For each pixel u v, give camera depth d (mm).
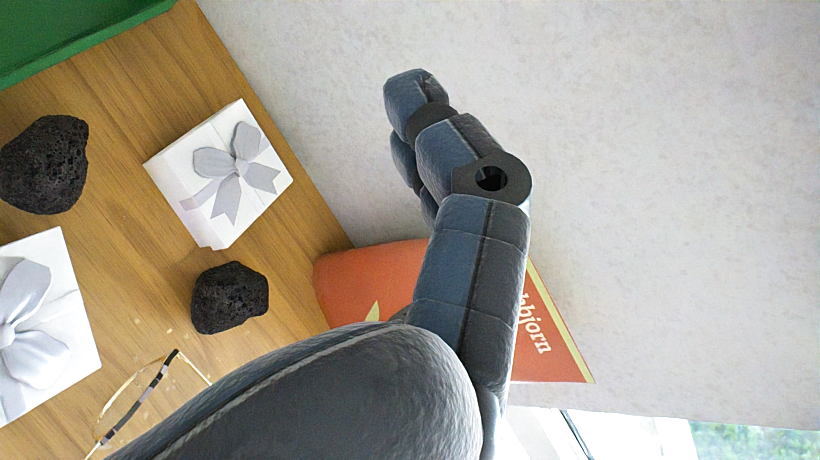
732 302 396
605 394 501
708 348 425
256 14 467
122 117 404
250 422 53
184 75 457
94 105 390
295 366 58
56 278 306
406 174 143
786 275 367
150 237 394
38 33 372
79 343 306
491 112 409
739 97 326
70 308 307
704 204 369
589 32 348
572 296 462
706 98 335
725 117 335
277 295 466
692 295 408
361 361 59
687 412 467
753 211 356
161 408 366
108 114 396
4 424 270
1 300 276
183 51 464
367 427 55
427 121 123
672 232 390
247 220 419
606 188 397
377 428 55
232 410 55
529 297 410
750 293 386
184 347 390
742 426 3101
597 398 508
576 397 521
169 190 403
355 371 58
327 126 495
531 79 382
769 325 391
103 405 339
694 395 454
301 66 473
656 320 434
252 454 52
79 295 313
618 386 489
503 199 102
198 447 53
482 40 384
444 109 125
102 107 394
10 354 273
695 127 347
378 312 456
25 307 285
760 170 341
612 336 463
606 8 336
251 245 460
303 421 54
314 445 53
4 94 347
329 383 57
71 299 309
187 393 382
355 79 453
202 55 478
